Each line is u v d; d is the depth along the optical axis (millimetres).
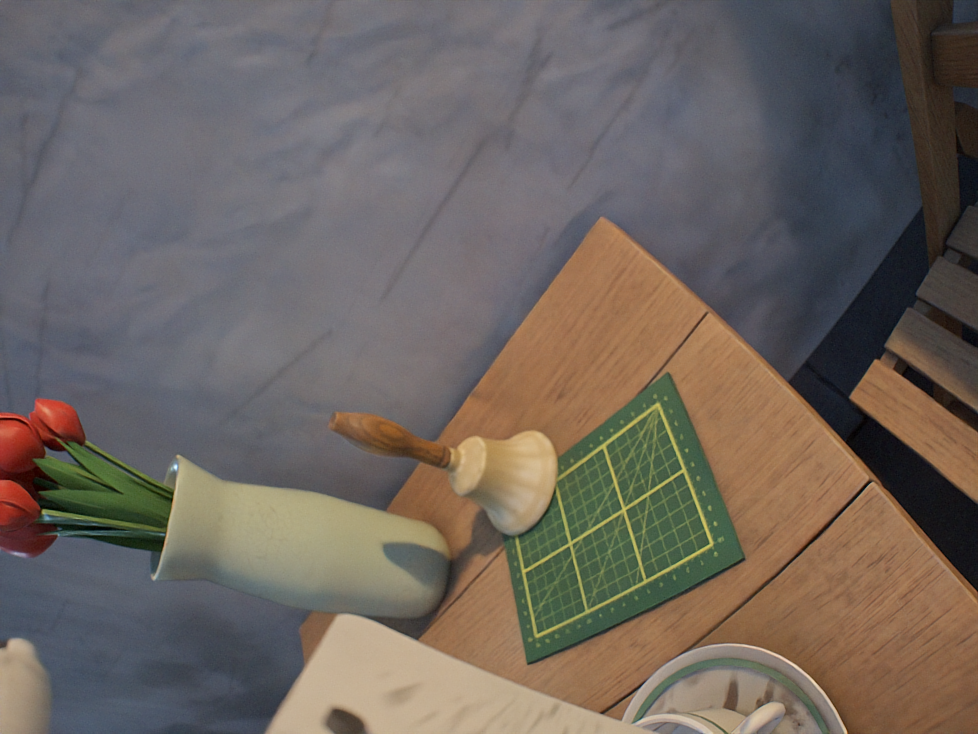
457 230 483
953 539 711
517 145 453
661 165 500
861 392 504
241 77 357
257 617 720
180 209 399
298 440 564
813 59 468
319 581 418
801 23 441
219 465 552
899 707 196
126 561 592
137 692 768
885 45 475
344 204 440
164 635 694
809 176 553
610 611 345
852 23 452
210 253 428
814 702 213
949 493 738
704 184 524
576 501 401
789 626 254
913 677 197
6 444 302
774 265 615
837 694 220
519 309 550
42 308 398
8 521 290
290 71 366
